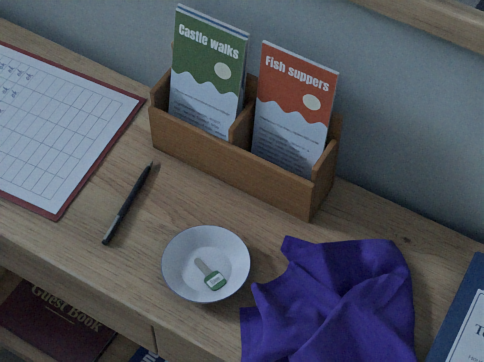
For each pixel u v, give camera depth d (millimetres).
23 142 1210
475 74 947
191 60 1095
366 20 974
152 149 1209
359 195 1166
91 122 1230
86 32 1299
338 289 1061
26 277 1267
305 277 1066
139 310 1073
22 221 1144
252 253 1117
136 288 1089
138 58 1276
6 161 1192
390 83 1029
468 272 1065
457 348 1010
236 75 1071
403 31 956
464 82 964
